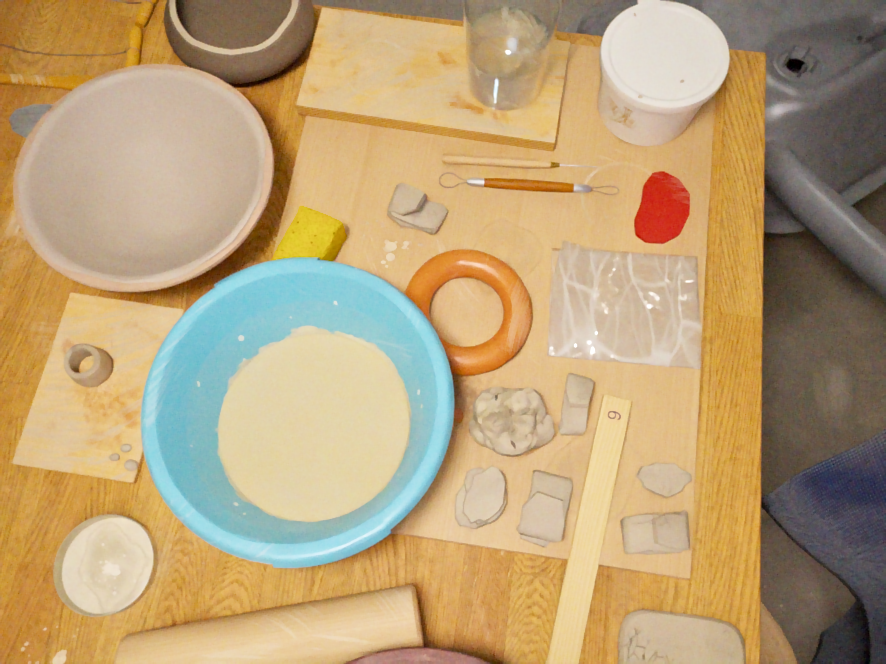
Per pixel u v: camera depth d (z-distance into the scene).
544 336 0.794
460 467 0.753
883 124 1.480
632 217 0.836
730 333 0.807
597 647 0.712
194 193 0.819
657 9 0.814
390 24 0.895
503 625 0.719
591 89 0.887
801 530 0.835
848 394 1.608
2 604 0.728
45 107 0.896
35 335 0.810
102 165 0.803
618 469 0.751
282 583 0.731
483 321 0.800
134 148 0.814
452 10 1.919
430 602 0.725
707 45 0.800
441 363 0.668
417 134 0.870
